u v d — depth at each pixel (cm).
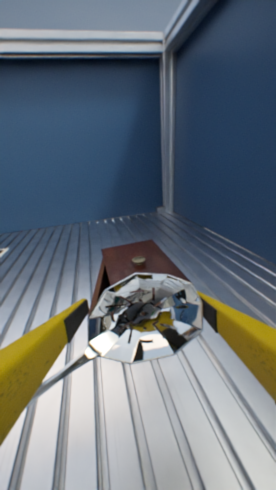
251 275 37.1
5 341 26.9
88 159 63.6
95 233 65.8
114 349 11.3
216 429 17.1
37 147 57.8
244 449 15.2
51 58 45.5
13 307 33.5
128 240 57.4
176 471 14.4
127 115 57.6
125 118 58.0
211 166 48.7
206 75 40.8
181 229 62.1
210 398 18.5
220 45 35.3
